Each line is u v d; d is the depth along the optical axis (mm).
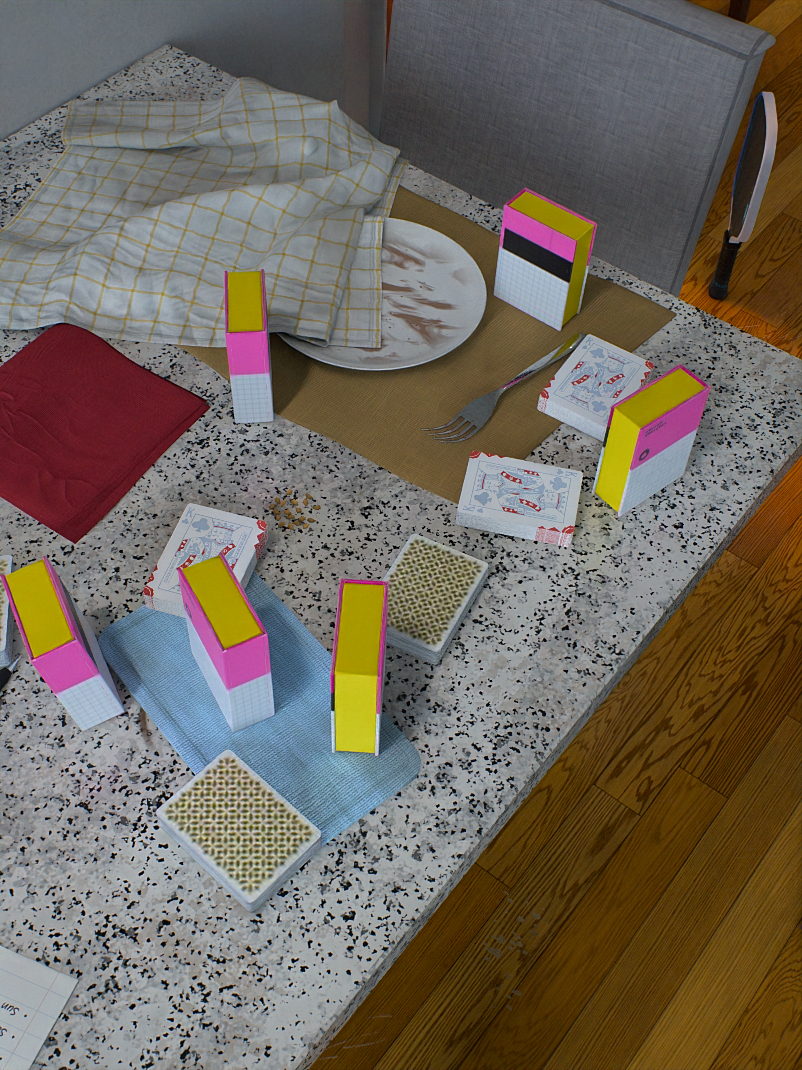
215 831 805
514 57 1454
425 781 854
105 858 815
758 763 1902
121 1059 739
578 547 981
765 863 1805
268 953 780
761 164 2208
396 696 894
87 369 1059
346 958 779
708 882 1785
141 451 1021
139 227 1147
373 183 1230
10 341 1102
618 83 1394
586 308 1144
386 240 1179
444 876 814
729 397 1085
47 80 1292
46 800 838
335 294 1125
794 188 2770
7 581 827
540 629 933
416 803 844
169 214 1159
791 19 3197
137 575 952
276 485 1010
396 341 1103
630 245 1489
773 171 2806
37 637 800
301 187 1195
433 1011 1665
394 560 968
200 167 1259
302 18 1564
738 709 1959
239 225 1180
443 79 1525
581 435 1053
